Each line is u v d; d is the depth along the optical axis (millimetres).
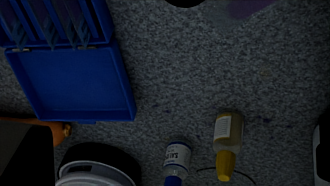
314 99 413
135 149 524
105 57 411
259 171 510
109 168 516
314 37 363
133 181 529
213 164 517
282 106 427
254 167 506
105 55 409
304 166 488
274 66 392
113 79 427
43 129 62
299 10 348
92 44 386
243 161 502
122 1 372
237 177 527
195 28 378
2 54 447
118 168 514
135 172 533
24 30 397
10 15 378
